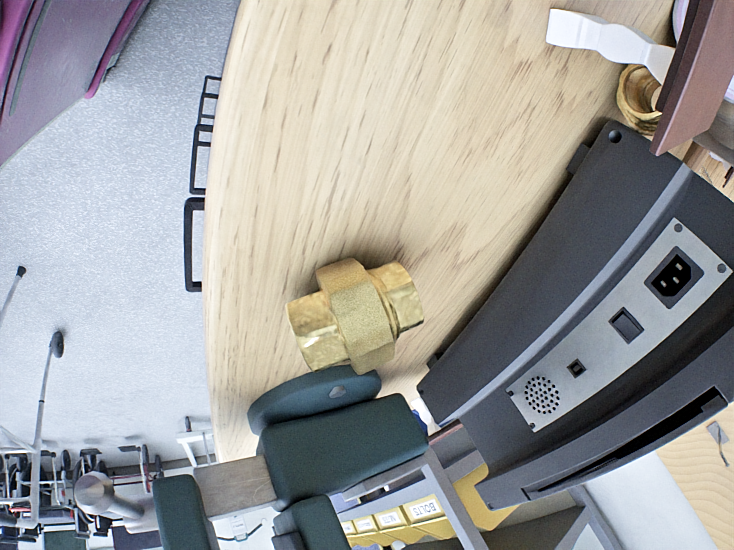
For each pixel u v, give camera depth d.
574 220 0.155
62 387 1.176
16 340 0.854
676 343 0.126
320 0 0.063
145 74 0.601
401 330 0.126
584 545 0.457
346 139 0.098
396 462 0.205
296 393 0.199
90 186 0.713
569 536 0.383
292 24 0.065
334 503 1.362
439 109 0.104
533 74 0.107
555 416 0.199
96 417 1.491
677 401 0.105
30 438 1.301
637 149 0.117
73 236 0.775
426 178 0.127
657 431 0.114
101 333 1.100
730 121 0.110
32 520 0.456
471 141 0.122
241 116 0.078
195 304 1.265
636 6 0.092
